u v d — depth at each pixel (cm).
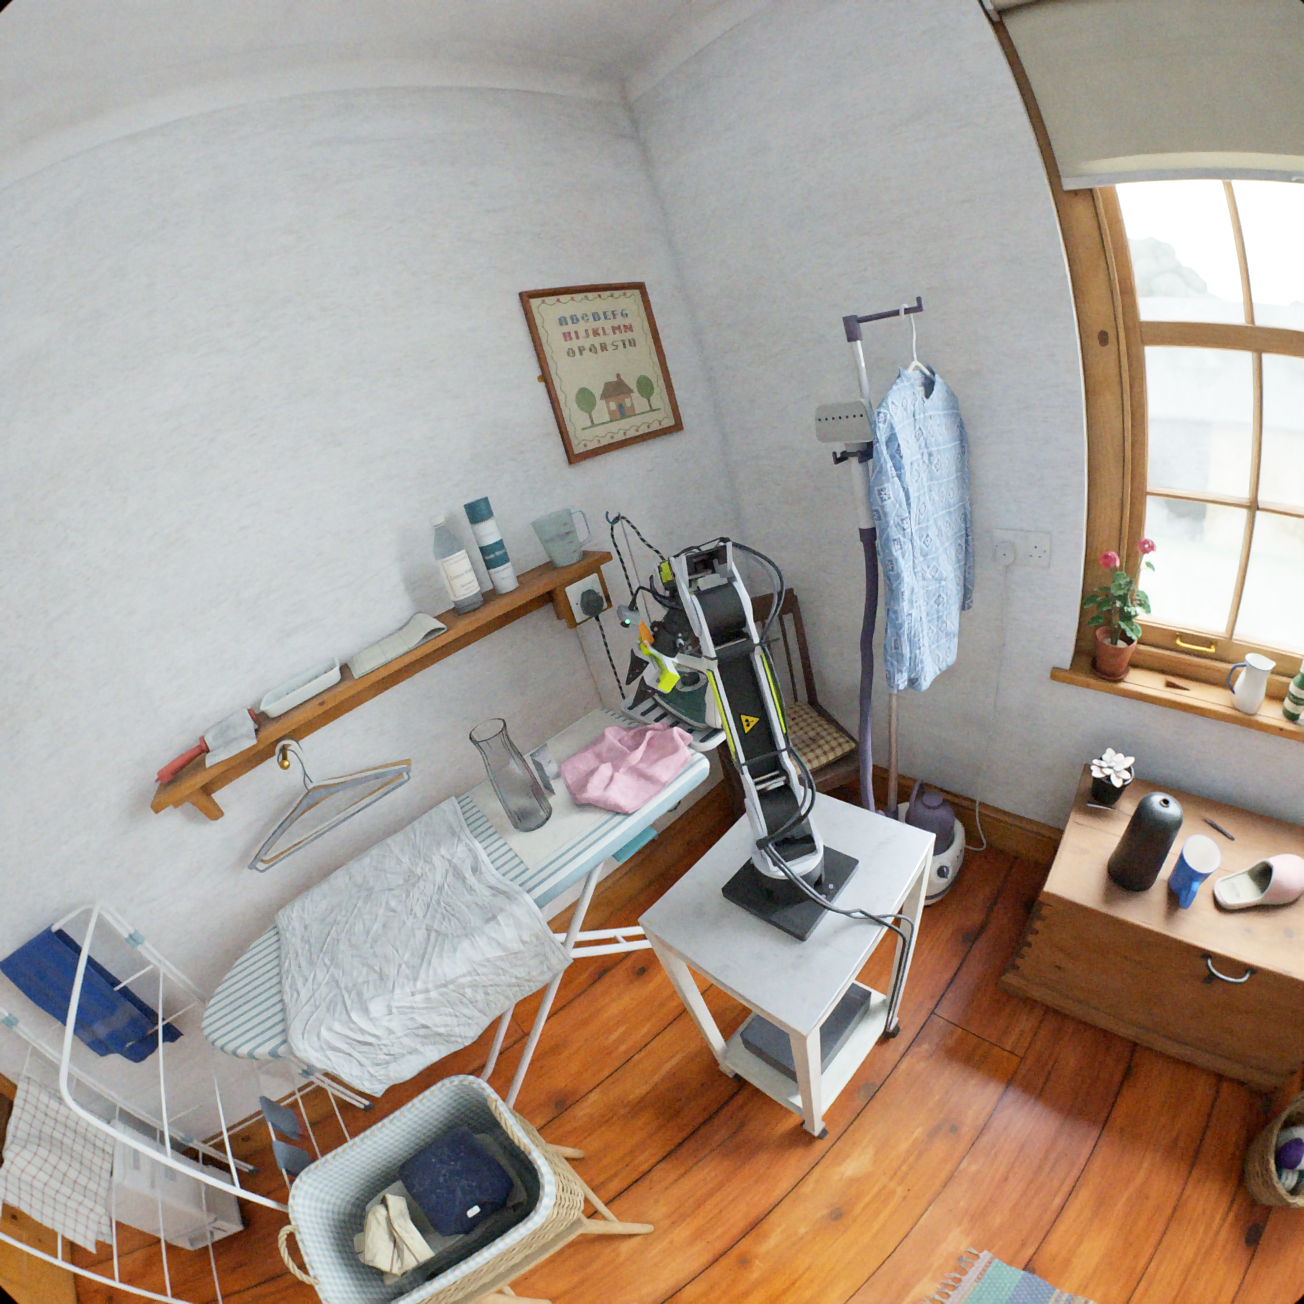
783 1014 47.7
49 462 46.4
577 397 117.3
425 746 110.5
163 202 44.5
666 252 123.6
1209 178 29.6
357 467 89.1
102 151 29.1
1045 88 41.1
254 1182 69.5
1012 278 69.5
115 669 62.8
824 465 129.8
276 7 27.5
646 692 84.6
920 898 68.0
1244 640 66.8
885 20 47.3
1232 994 43.5
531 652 124.7
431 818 93.1
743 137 88.4
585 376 117.2
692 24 69.1
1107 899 67.5
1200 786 77.4
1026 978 89.0
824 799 76.5
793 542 151.8
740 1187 73.9
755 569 170.0
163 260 50.0
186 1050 70.9
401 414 92.3
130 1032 54.9
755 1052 87.0
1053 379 74.7
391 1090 106.4
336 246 72.2
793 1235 60.3
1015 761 122.2
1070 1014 78.8
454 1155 49.9
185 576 70.4
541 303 104.7
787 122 78.9
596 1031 120.9
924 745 147.2
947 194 67.9
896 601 82.0
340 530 89.7
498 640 118.3
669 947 62.1
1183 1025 53.5
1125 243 54.9
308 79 49.9
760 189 95.6
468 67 69.3
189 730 74.6
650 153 108.0
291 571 84.7
